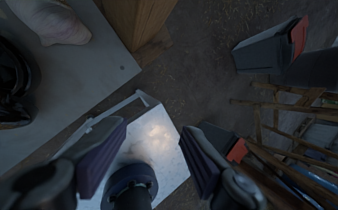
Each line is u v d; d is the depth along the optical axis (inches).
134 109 36.68
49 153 30.19
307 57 51.51
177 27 34.91
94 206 11.88
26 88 4.54
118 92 33.11
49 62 5.51
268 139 92.48
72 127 30.71
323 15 71.60
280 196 39.81
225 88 52.36
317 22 70.91
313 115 128.78
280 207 46.45
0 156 5.75
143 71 34.40
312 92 37.03
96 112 32.16
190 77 42.33
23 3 3.54
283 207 43.77
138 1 2.59
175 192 59.29
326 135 102.07
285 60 34.59
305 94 37.75
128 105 35.47
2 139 5.60
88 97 6.63
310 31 70.45
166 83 38.84
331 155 44.01
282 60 35.16
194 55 40.33
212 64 44.99
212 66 45.29
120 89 33.10
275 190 41.58
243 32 47.06
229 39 44.98
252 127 74.69
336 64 43.35
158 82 37.50
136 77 34.04
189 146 2.04
